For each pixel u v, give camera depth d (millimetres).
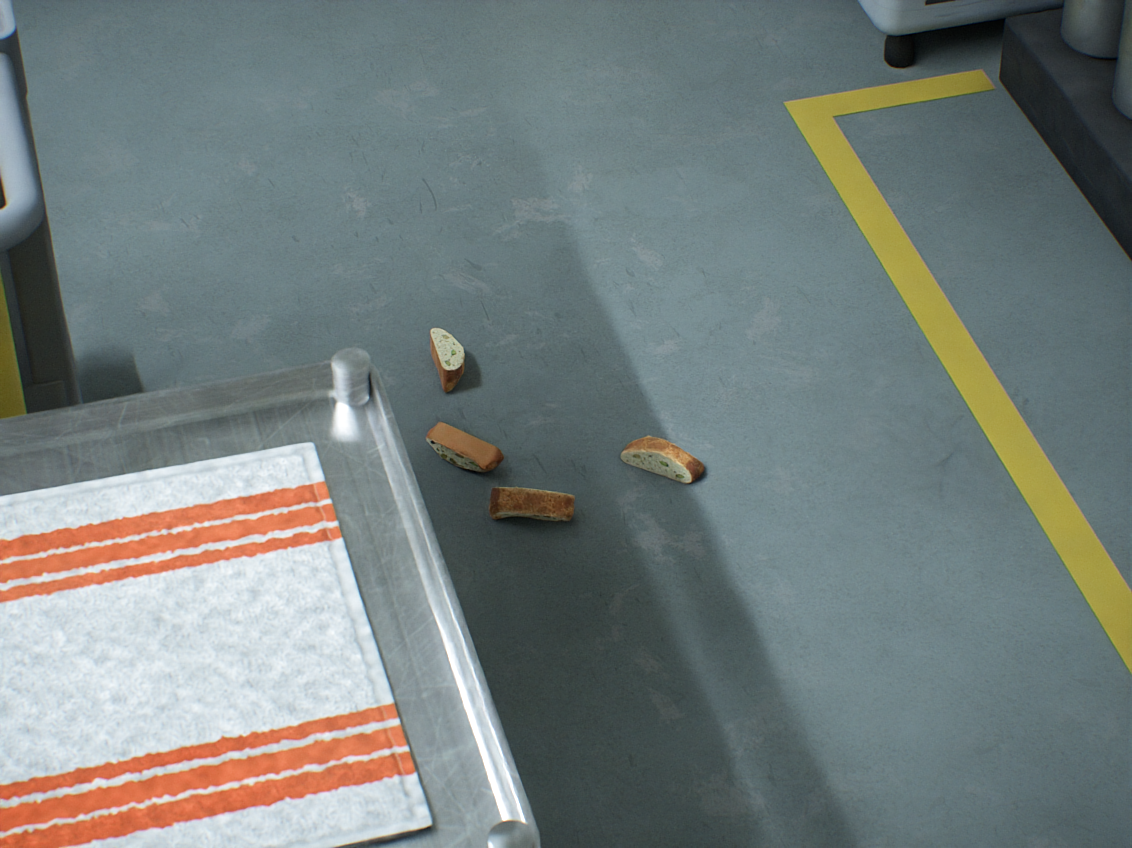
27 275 2110
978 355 3097
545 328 3151
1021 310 3162
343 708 1511
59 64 3612
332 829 1442
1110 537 2857
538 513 2866
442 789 1469
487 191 3367
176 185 3389
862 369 3082
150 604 1579
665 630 2759
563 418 3023
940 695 2682
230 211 3343
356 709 1511
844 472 2944
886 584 2807
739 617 2772
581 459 2969
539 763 2620
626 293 3200
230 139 3466
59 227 3323
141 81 3576
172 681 1530
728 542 2860
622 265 3243
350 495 1657
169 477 1666
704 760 2620
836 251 3258
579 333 3142
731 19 3672
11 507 1647
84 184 3394
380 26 3673
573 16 3685
